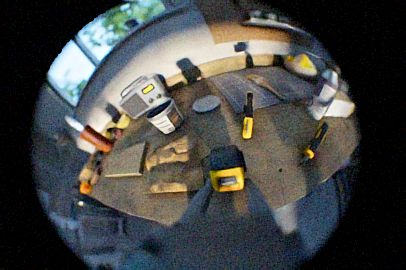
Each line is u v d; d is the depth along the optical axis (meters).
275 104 0.195
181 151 0.212
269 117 0.187
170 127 0.261
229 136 0.205
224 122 0.230
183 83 0.462
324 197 0.294
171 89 0.485
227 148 0.121
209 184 0.118
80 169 1.089
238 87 0.286
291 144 0.136
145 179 0.231
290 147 0.135
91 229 0.510
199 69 0.395
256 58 0.308
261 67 0.341
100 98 0.406
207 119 0.258
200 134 0.239
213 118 0.251
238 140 0.192
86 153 0.953
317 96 0.083
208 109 0.264
